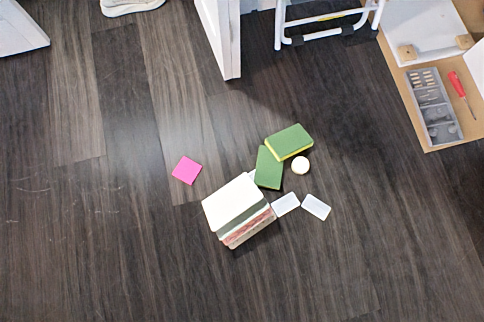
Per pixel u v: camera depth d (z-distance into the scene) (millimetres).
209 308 1014
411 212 1097
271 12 1306
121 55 1250
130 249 1059
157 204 1099
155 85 1217
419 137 1162
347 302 1021
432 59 1238
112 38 1270
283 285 1033
